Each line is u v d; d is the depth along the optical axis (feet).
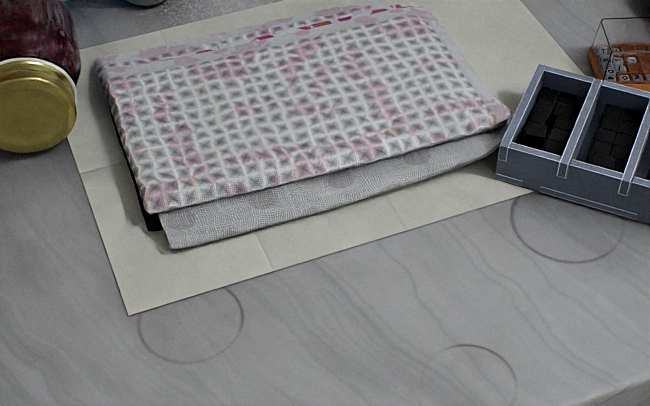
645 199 1.853
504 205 1.925
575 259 1.840
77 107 2.102
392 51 2.117
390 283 1.807
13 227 1.896
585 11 2.302
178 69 2.090
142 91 2.042
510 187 1.951
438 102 2.017
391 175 1.927
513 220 1.901
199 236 1.835
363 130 1.966
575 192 1.906
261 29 2.228
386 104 2.014
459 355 1.708
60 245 1.868
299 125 1.976
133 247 1.860
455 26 2.266
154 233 1.881
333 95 2.031
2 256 1.852
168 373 1.689
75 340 1.732
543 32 2.251
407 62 2.095
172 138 1.955
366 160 1.928
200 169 1.901
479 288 1.799
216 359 1.706
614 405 1.698
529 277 1.814
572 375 1.682
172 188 1.865
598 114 2.056
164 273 1.821
